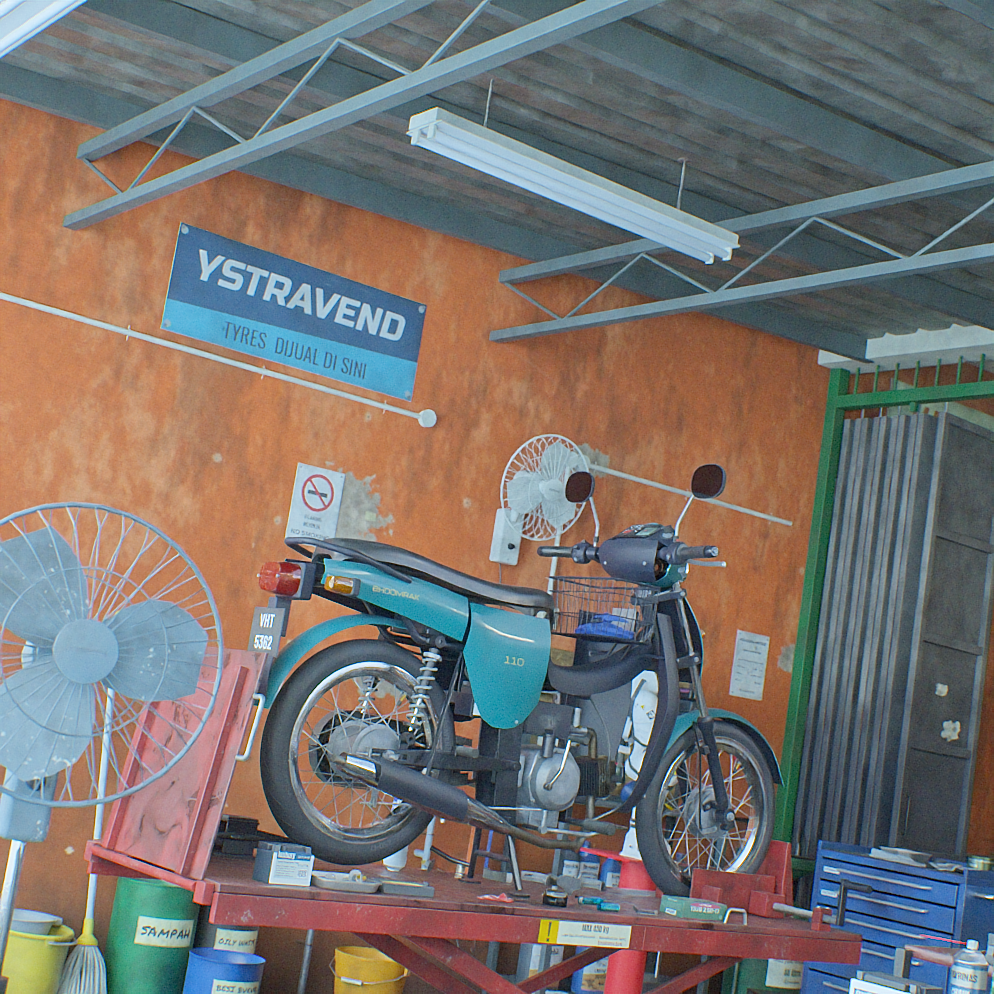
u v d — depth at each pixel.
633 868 6.218
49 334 5.682
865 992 3.115
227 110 5.524
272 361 6.200
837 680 7.685
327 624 4.095
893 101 4.841
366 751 4.051
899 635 7.448
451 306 6.699
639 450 7.290
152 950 5.519
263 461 6.167
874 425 7.815
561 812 4.507
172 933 5.552
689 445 7.471
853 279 5.248
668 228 5.312
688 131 5.225
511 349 6.878
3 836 2.420
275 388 6.205
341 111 4.236
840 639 7.706
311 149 5.866
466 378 6.736
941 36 4.370
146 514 5.881
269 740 3.992
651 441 7.334
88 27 4.965
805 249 6.182
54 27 4.948
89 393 5.764
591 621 4.849
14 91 5.320
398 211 6.196
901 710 7.436
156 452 5.910
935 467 7.473
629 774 6.374
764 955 4.531
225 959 5.659
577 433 7.080
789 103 4.816
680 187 5.421
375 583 4.076
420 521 6.584
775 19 4.313
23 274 5.632
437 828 6.598
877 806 7.333
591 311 7.143
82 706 2.354
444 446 6.662
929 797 7.440
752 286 5.608
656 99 5.047
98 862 4.082
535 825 4.435
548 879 4.791
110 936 5.585
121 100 5.540
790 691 7.808
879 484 7.727
